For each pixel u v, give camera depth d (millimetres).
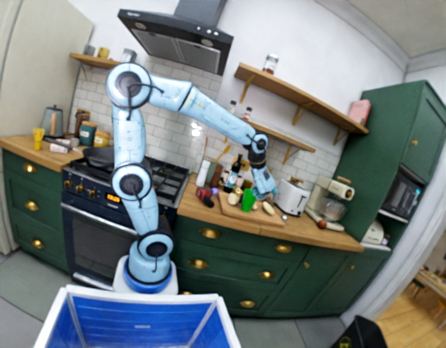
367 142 1070
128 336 496
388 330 1016
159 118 1162
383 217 1161
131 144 386
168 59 1044
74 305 375
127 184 392
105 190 663
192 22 638
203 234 755
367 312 960
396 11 710
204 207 761
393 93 876
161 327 524
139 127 383
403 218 978
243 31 1038
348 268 948
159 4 938
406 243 912
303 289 969
